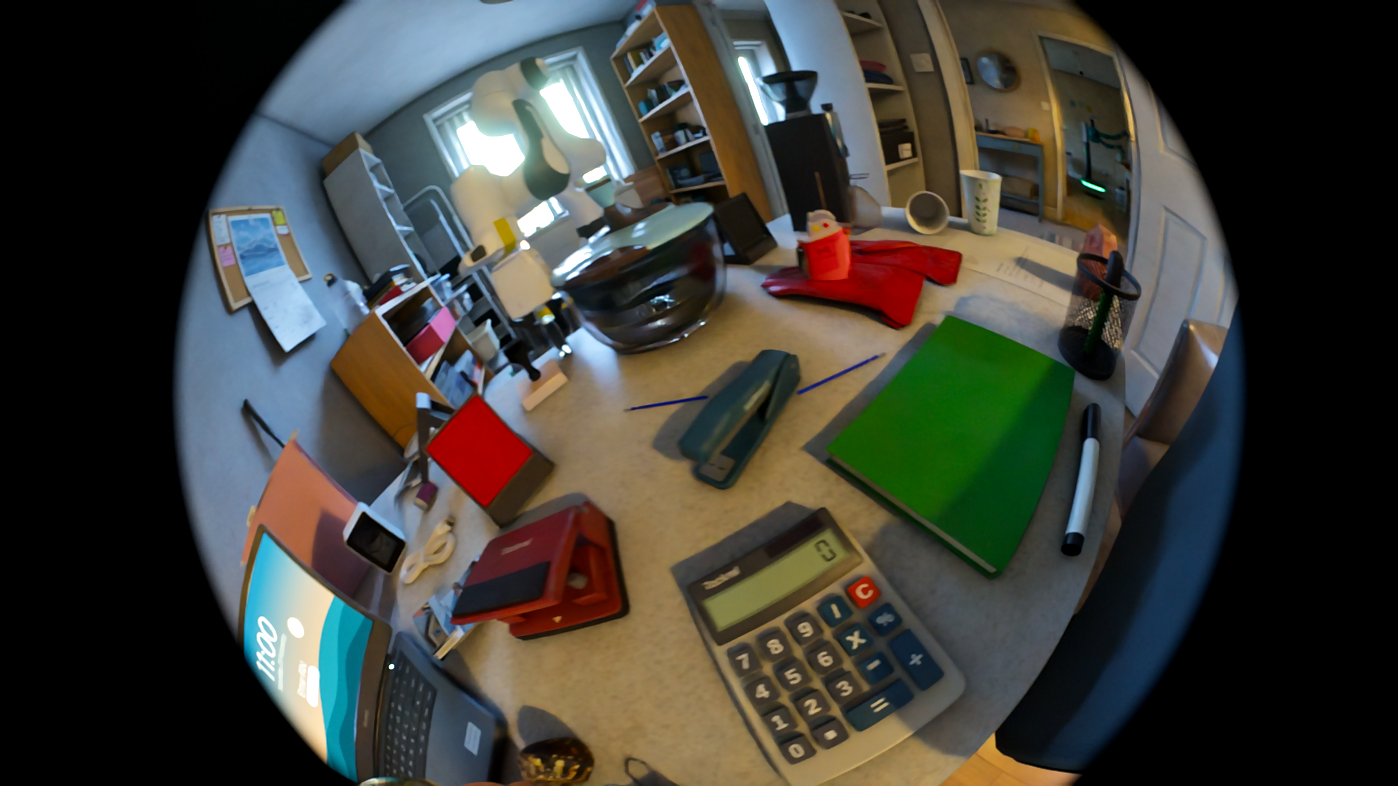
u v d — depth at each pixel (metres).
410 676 0.142
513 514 0.289
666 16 0.992
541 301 0.502
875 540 0.180
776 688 0.123
